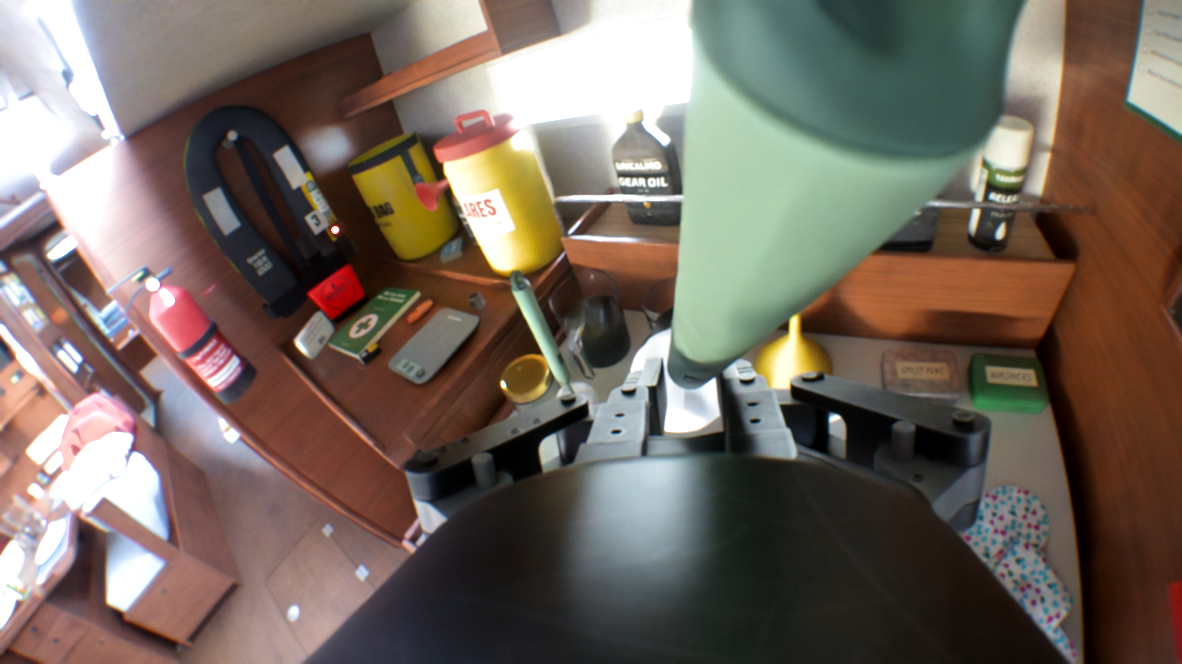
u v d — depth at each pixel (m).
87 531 0.648
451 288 0.849
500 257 0.794
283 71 0.802
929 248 0.479
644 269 0.691
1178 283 0.150
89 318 1.849
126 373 2.106
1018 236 0.441
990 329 0.439
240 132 0.690
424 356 0.640
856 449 0.080
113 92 0.281
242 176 0.743
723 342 0.060
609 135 0.827
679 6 0.620
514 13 0.629
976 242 0.450
